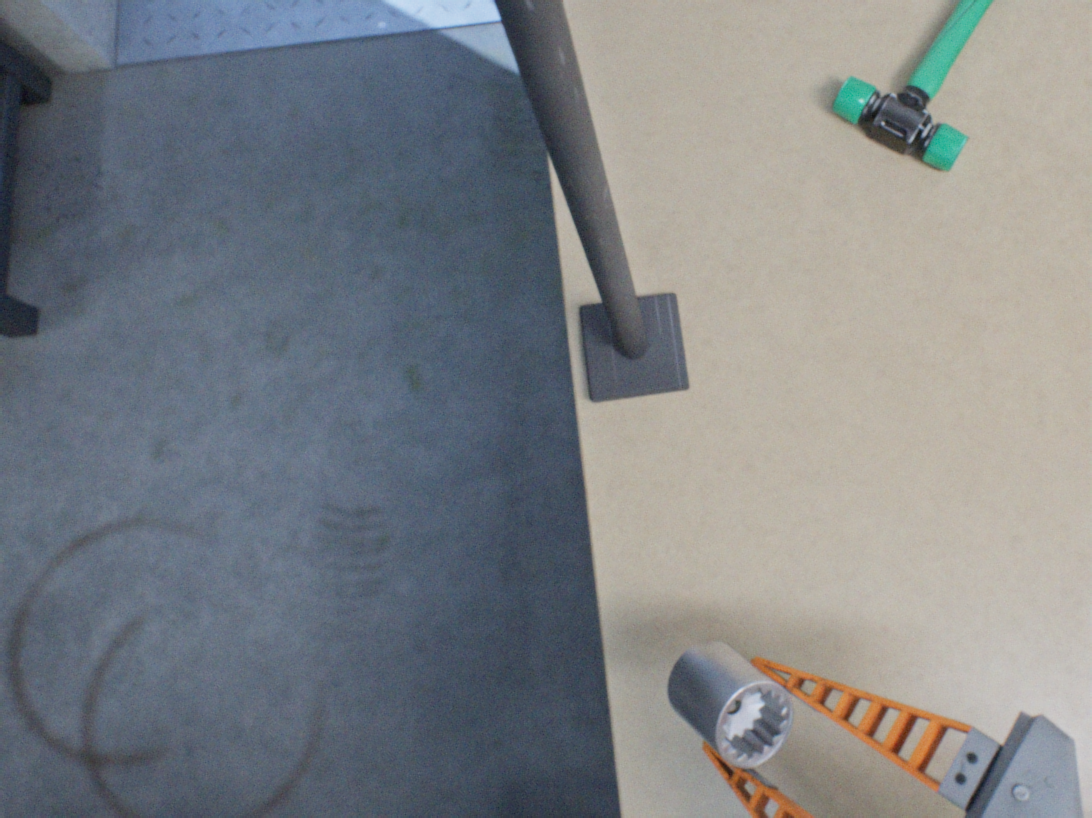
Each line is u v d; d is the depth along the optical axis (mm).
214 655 1347
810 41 691
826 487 611
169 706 1331
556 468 1404
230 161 1538
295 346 1458
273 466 1413
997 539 601
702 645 492
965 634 587
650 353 623
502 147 1534
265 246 1500
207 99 1567
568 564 1369
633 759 572
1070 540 600
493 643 1343
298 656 1344
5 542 1392
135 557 1383
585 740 1309
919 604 592
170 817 1295
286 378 1446
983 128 671
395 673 1336
